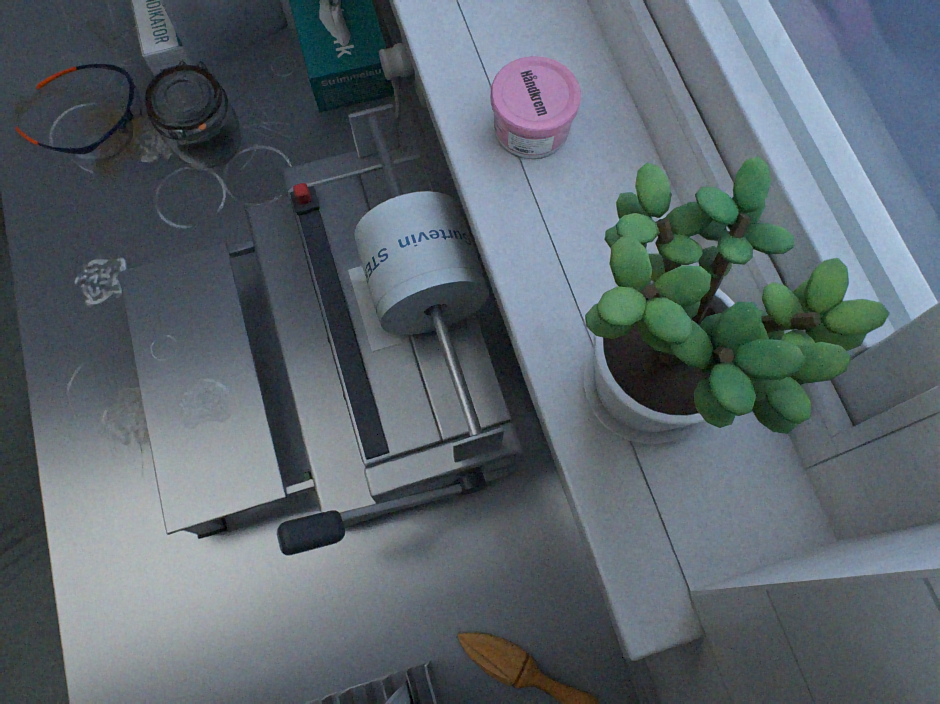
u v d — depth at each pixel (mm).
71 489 876
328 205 844
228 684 809
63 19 1096
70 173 1013
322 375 839
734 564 556
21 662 1652
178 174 1012
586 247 640
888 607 296
